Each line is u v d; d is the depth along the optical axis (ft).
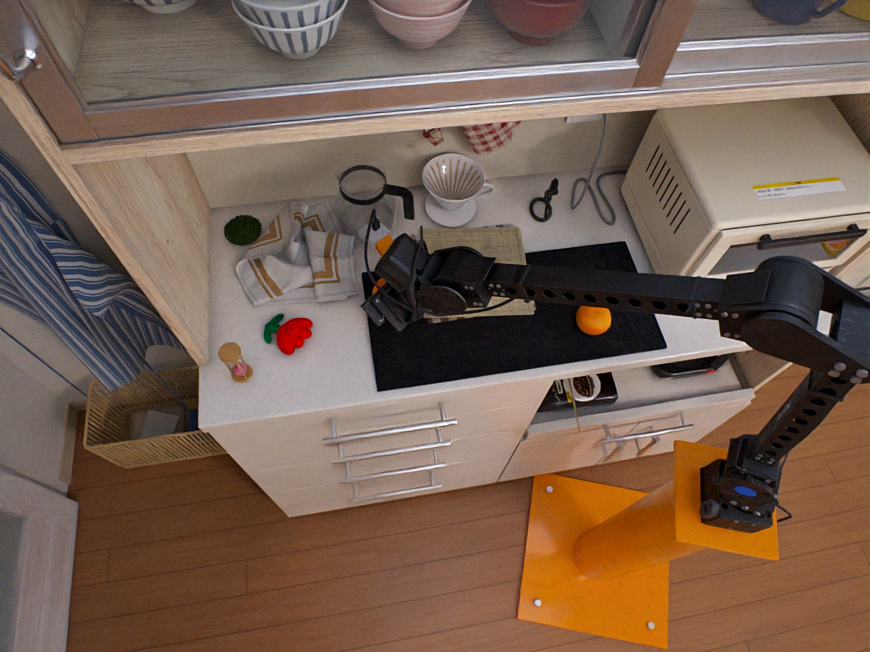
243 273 3.483
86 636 5.037
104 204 2.082
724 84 2.102
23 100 1.622
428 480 5.064
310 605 5.256
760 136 3.215
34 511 4.815
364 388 3.179
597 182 3.946
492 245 3.660
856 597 5.490
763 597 5.459
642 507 3.974
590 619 5.272
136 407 5.980
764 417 6.341
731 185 3.027
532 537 5.594
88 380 5.527
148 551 5.400
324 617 5.215
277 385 3.162
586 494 5.814
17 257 3.509
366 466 4.327
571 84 1.960
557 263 3.617
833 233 2.993
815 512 5.867
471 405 3.553
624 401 4.591
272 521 5.587
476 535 5.618
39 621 4.650
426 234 3.677
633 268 3.627
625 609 5.325
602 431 4.664
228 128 1.856
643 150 3.502
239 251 3.564
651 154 3.417
